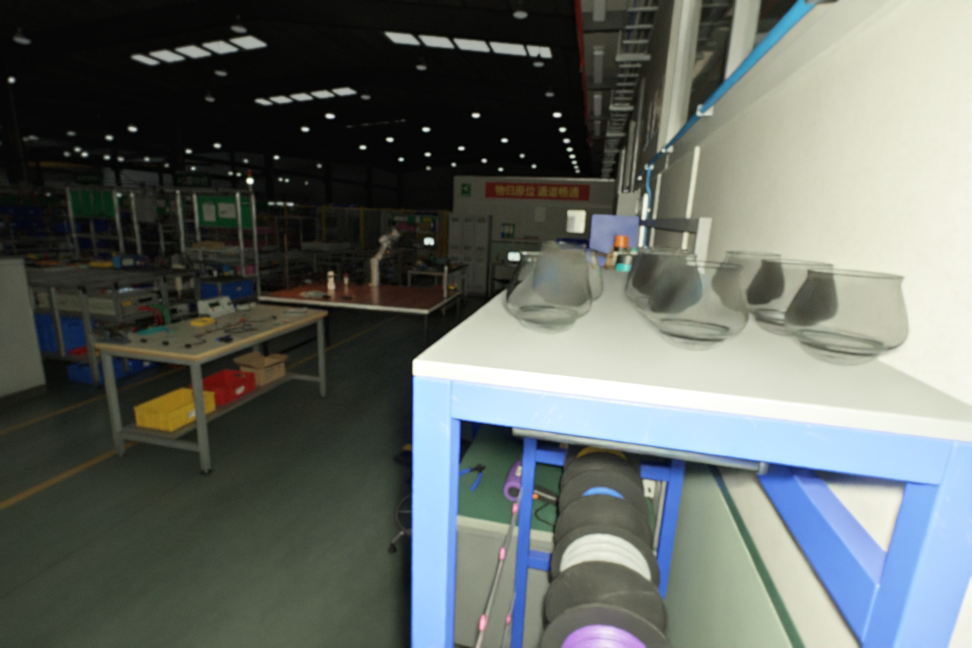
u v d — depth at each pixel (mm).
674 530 1297
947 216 440
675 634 1312
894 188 522
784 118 861
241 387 3879
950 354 421
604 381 374
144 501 2823
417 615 466
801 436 348
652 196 2834
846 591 434
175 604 2108
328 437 3709
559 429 390
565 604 790
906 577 360
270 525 2657
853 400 354
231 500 2867
